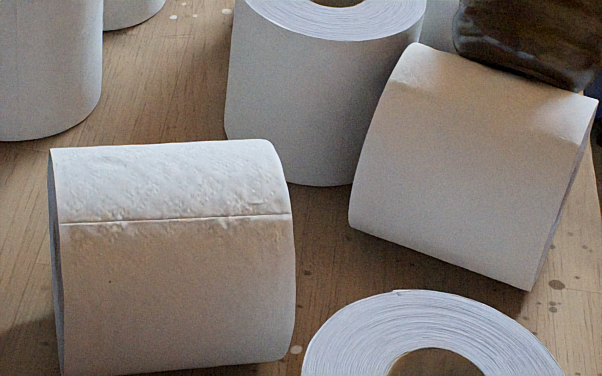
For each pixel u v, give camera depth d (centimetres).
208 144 58.2
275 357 58.5
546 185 61.2
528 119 62.4
